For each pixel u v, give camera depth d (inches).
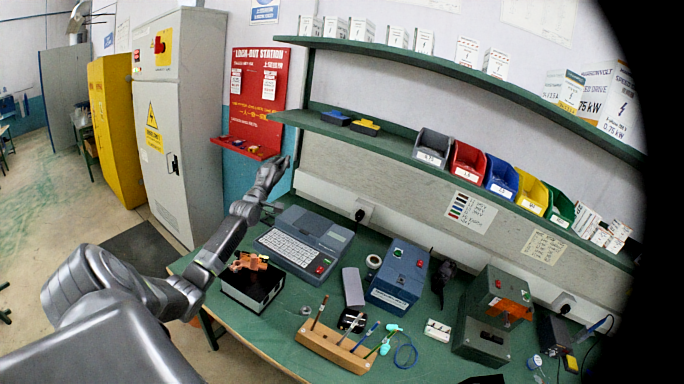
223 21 43.60
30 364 2.16
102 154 89.78
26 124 182.84
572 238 11.38
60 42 178.75
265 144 50.48
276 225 36.47
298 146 43.19
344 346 19.24
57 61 106.65
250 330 22.62
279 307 25.78
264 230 38.16
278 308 25.65
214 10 40.15
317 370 18.64
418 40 18.63
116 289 6.65
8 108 151.11
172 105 46.47
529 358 13.39
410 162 23.44
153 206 78.06
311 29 25.54
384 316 24.58
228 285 25.22
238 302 25.57
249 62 44.77
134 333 4.04
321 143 40.47
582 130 9.62
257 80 45.38
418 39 18.58
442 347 19.25
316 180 42.28
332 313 25.28
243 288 24.18
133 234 76.24
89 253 6.77
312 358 19.94
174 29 37.72
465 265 29.95
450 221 30.18
